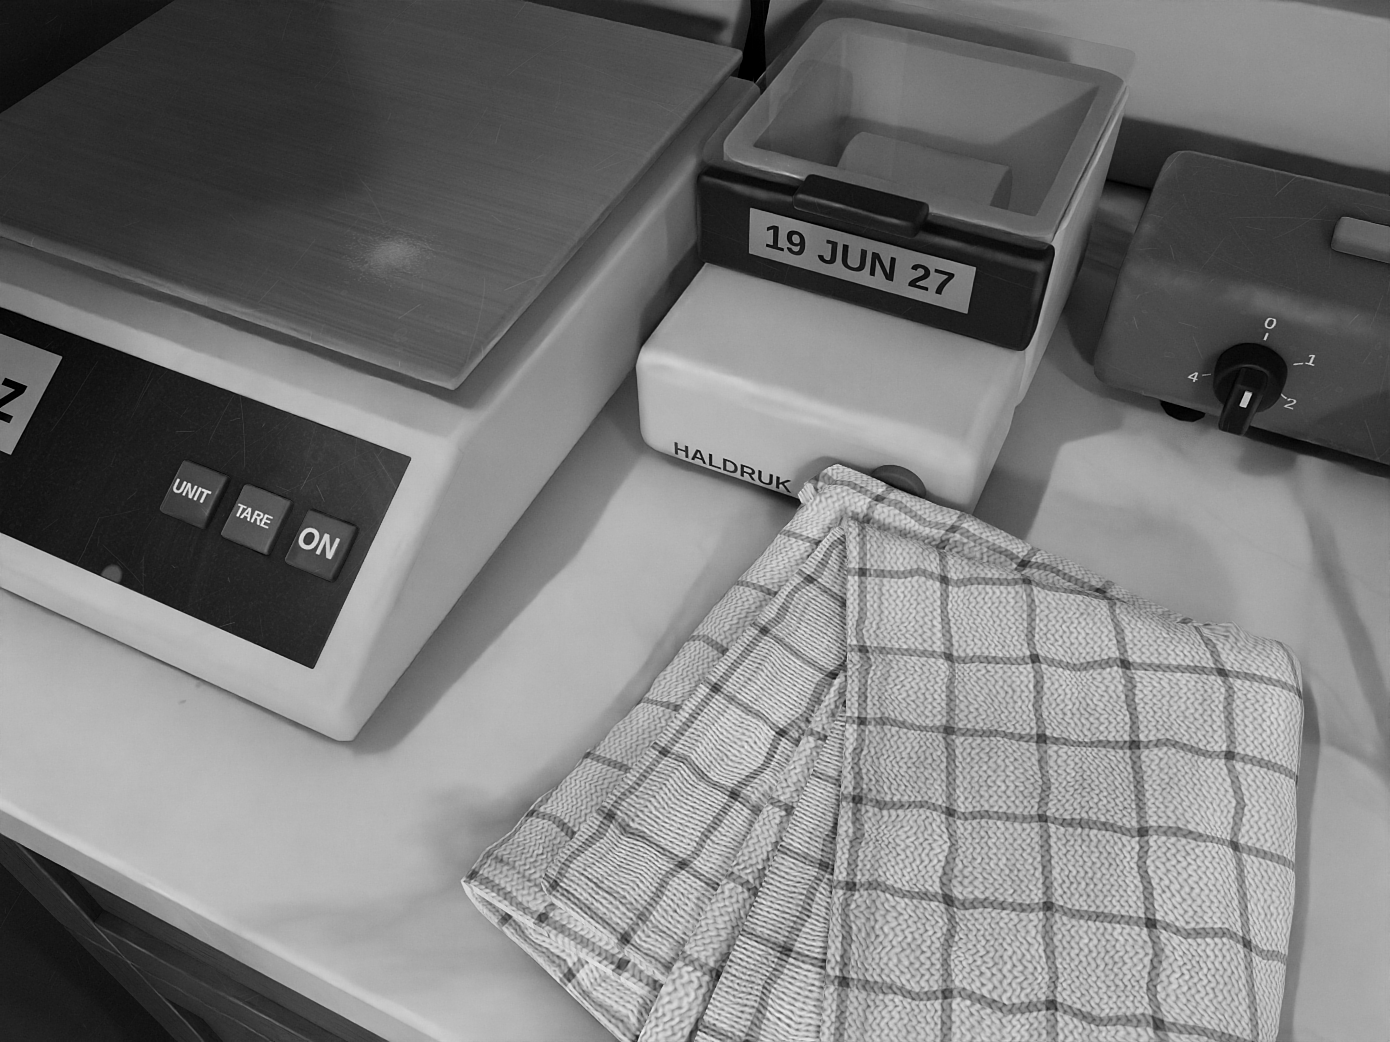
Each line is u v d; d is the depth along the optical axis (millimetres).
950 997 282
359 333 362
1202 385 422
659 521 415
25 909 690
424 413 359
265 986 551
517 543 410
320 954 320
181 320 389
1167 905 295
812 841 312
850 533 359
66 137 434
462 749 359
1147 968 286
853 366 390
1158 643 336
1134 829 306
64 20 534
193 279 380
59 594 370
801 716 344
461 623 389
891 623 348
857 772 320
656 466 432
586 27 478
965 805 314
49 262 410
